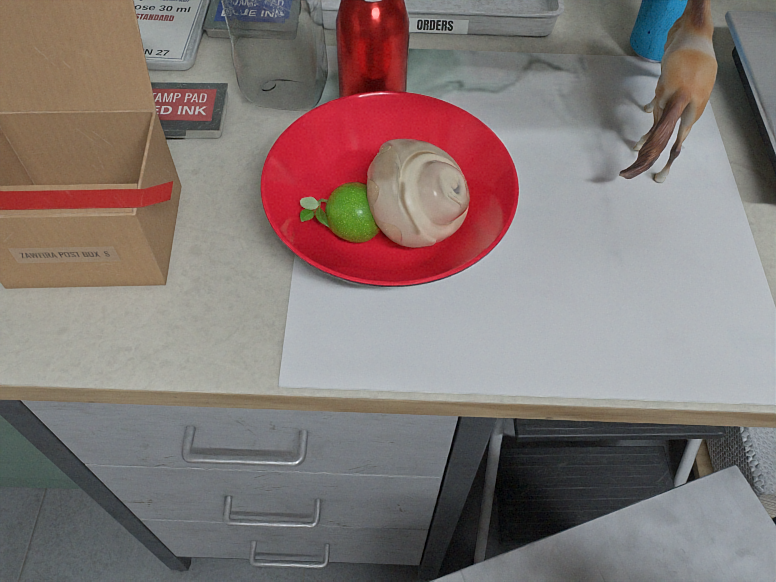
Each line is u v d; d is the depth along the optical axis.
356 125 0.692
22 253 0.613
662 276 0.677
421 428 0.728
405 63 0.703
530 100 0.808
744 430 1.219
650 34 0.817
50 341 0.629
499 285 0.668
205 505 0.987
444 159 0.625
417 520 1.017
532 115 0.795
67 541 1.403
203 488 0.922
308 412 0.703
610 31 0.884
